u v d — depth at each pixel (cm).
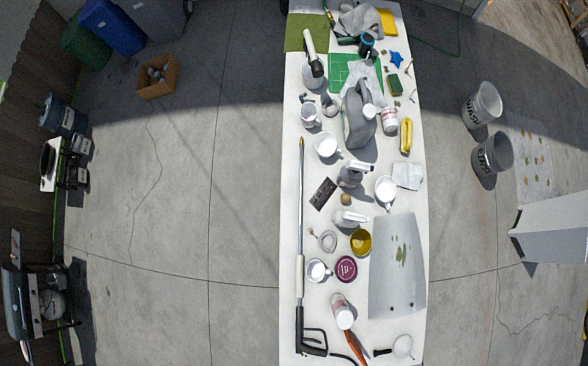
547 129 181.7
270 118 187.6
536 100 187.5
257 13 205.4
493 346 151.4
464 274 164.5
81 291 168.2
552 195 169.6
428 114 185.3
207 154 184.8
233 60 197.4
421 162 104.1
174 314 166.1
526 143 179.5
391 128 102.0
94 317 164.1
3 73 137.3
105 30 153.0
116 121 194.5
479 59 194.6
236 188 180.1
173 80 191.0
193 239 175.1
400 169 101.3
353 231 93.6
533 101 187.3
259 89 191.8
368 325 94.2
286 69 112.7
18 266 87.8
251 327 164.3
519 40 201.6
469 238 168.7
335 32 112.5
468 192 174.5
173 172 183.6
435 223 171.8
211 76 195.8
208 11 209.4
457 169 177.7
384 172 103.8
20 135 116.3
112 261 173.1
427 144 181.4
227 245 173.9
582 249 79.3
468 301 160.7
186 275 170.9
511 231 162.8
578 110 186.1
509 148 146.5
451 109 185.8
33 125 136.8
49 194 172.0
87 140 182.5
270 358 160.3
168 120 191.1
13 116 101.0
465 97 187.6
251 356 160.7
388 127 100.5
